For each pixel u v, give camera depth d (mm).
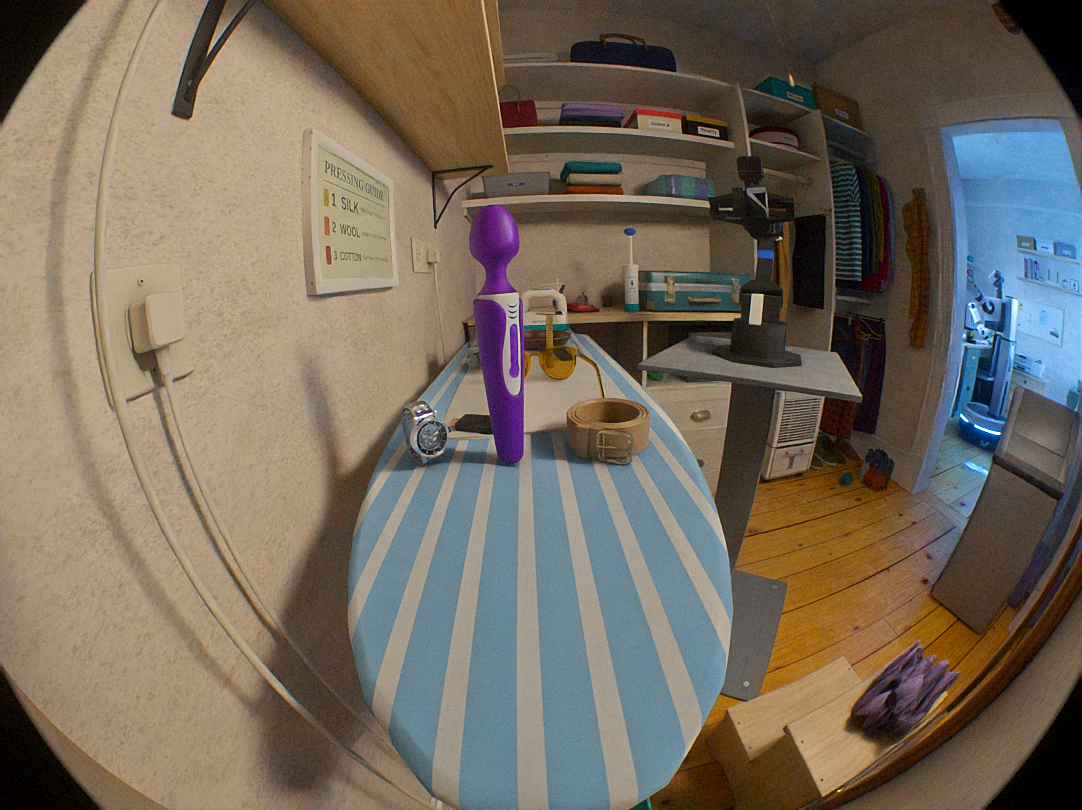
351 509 446
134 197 111
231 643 178
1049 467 308
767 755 363
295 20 188
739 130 1263
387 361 626
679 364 699
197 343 200
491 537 245
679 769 537
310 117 306
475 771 92
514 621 174
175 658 117
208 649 152
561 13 1335
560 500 286
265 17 153
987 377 1806
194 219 177
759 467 764
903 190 1155
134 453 89
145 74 68
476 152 798
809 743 296
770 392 709
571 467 336
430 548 233
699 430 1595
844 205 1370
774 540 1314
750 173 510
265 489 276
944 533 983
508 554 227
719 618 160
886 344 1566
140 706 64
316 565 338
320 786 183
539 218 1742
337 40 257
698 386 1548
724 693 720
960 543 648
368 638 156
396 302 677
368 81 380
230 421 238
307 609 299
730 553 861
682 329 1607
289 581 283
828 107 1215
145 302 124
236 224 230
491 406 326
